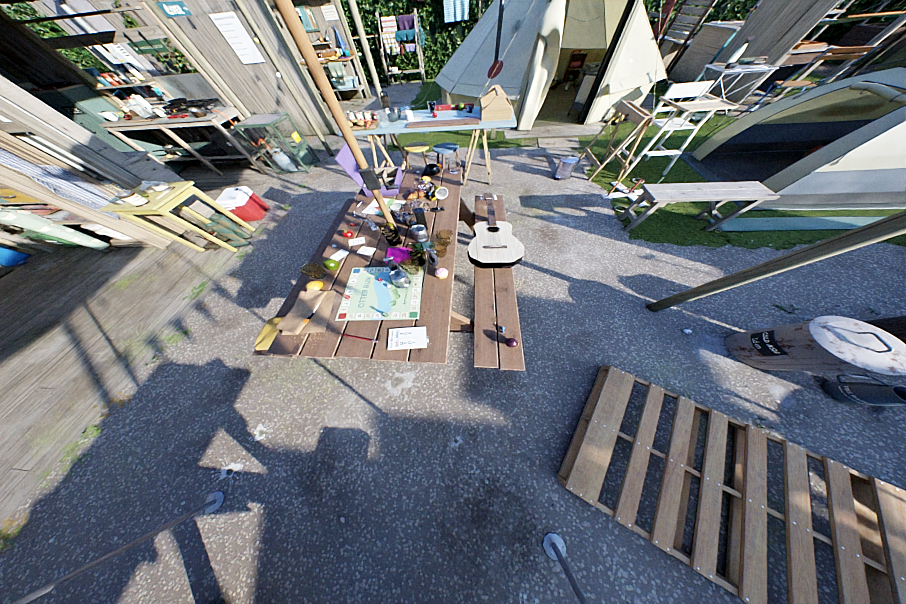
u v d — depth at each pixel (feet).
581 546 3.063
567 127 11.655
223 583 3.089
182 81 8.523
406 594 2.921
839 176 5.996
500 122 6.662
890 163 5.679
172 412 4.496
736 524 3.050
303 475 3.742
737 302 5.070
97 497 3.758
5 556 3.405
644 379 4.254
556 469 3.562
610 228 6.833
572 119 12.250
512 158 10.030
